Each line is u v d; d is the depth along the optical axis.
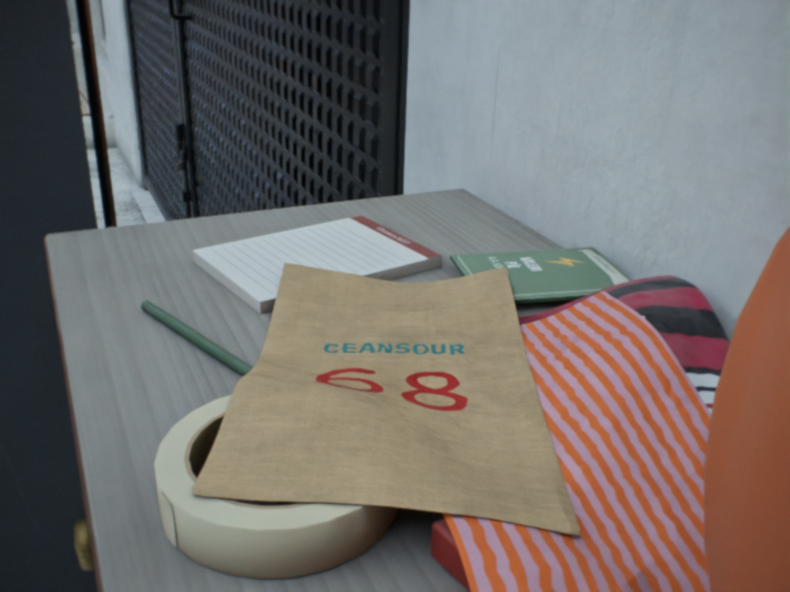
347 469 0.332
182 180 2.323
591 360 0.435
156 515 0.344
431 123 0.844
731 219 0.496
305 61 1.286
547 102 0.652
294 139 1.398
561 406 0.410
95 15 4.425
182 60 2.178
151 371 0.452
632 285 0.509
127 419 0.408
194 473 0.355
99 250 0.612
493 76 0.720
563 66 0.626
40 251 1.020
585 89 0.606
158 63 2.612
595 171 0.609
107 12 3.474
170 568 0.316
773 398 0.164
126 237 0.638
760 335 0.164
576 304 0.506
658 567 0.316
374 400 0.390
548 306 0.542
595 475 0.358
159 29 2.478
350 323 0.509
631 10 0.548
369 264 0.576
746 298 0.494
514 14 0.675
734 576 0.181
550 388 0.428
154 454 0.383
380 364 0.460
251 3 1.501
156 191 3.070
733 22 0.473
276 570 0.310
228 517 0.307
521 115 0.689
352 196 1.184
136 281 0.562
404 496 0.319
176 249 0.617
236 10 1.621
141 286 0.555
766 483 0.168
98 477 0.366
